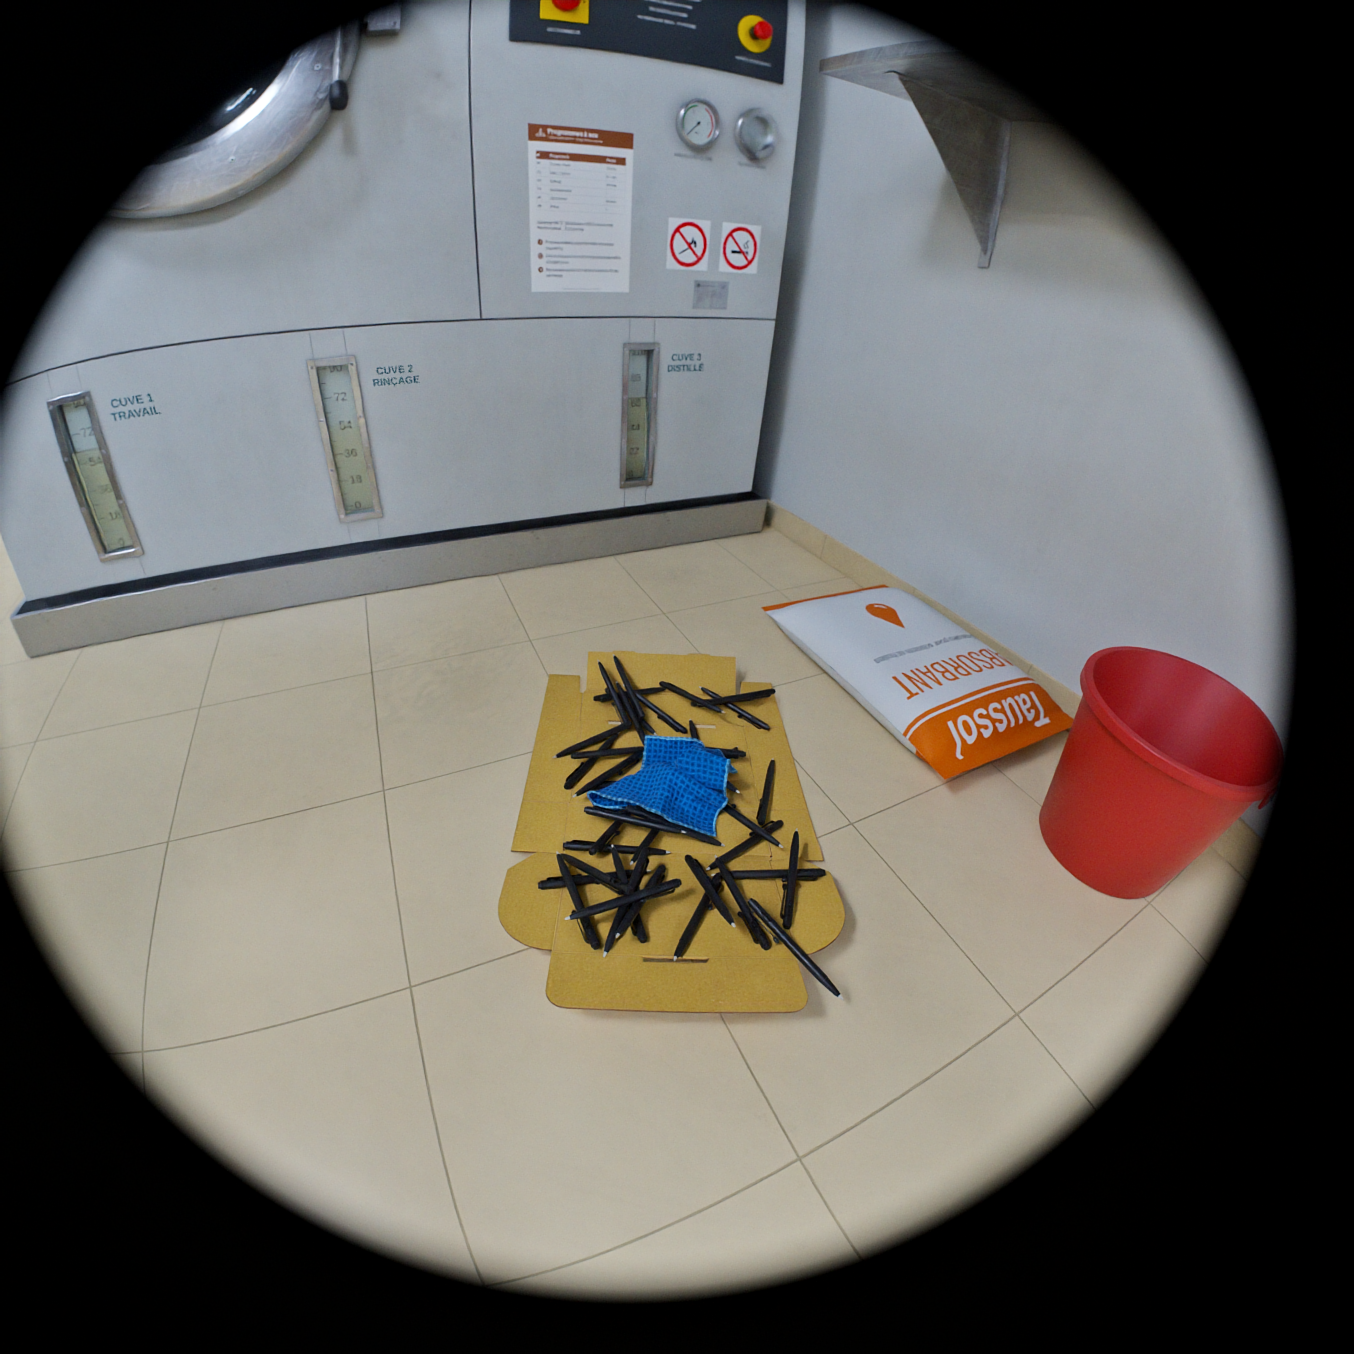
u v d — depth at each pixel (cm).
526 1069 53.1
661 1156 47.1
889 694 91.4
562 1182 45.0
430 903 67.9
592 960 59.0
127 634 110.2
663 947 61.0
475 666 107.6
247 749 87.3
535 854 73.3
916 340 110.7
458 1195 43.4
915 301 108.6
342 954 61.7
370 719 94.5
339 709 96.2
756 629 121.4
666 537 152.2
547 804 80.9
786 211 121.0
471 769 86.3
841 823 79.9
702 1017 58.0
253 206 85.2
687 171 109.2
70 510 96.0
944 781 86.8
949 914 68.0
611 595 131.5
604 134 100.1
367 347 104.7
